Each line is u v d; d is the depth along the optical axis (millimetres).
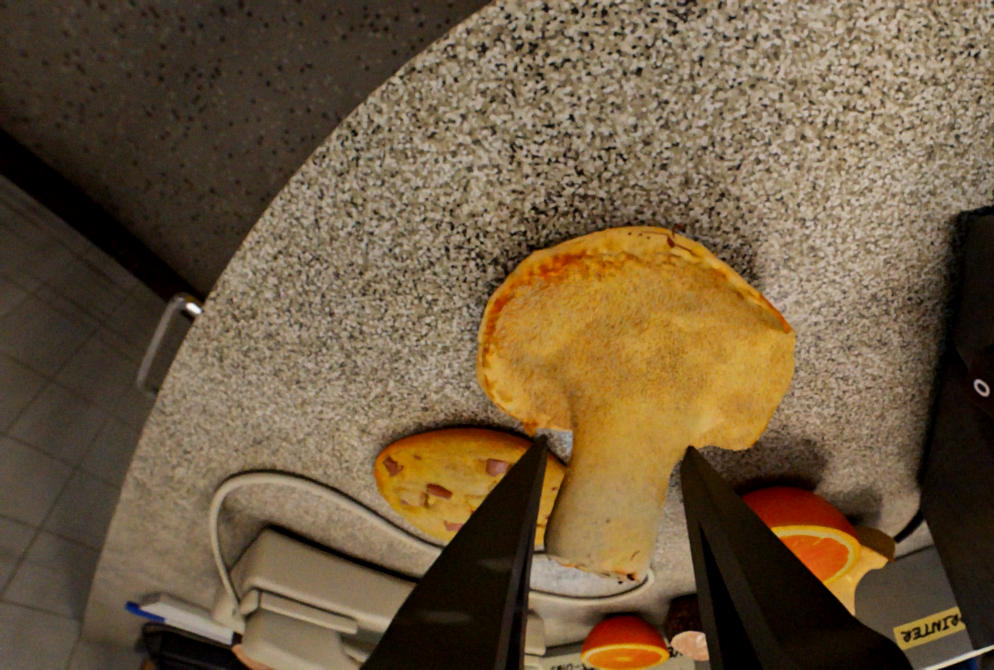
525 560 81
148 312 382
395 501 132
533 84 58
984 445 134
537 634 283
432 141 59
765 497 185
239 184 440
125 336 325
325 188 54
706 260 72
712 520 96
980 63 72
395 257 74
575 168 75
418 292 83
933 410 188
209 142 331
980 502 150
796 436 179
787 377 115
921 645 337
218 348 63
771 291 116
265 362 75
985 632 179
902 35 66
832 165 89
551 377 105
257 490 110
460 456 124
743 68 67
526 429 116
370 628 173
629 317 91
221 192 421
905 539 341
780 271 111
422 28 442
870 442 198
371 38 404
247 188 459
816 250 108
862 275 118
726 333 100
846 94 75
